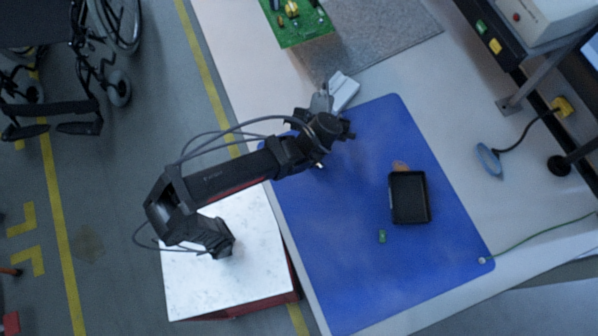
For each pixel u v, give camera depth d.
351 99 1.064
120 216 1.896
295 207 0.957
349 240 0.924
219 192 0.655
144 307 1.741
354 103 1.059
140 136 2.051
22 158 2.024
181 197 0.612
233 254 1.016
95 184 1.960
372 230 0.931
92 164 2.000
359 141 1.016
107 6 2.053
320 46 1.125
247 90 1.083
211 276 0.998
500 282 0.882
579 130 0.915
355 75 1.091
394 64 1.101
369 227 0.934
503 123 1.025
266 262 1.007
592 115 0.872
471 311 1.697
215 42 1.146
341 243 0.922
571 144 1.088
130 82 2.174
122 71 2.048
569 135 1.038
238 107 1.064
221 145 0.678
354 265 0.903
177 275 1.001
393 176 0.973
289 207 0.957
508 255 0.903
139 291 1.766
